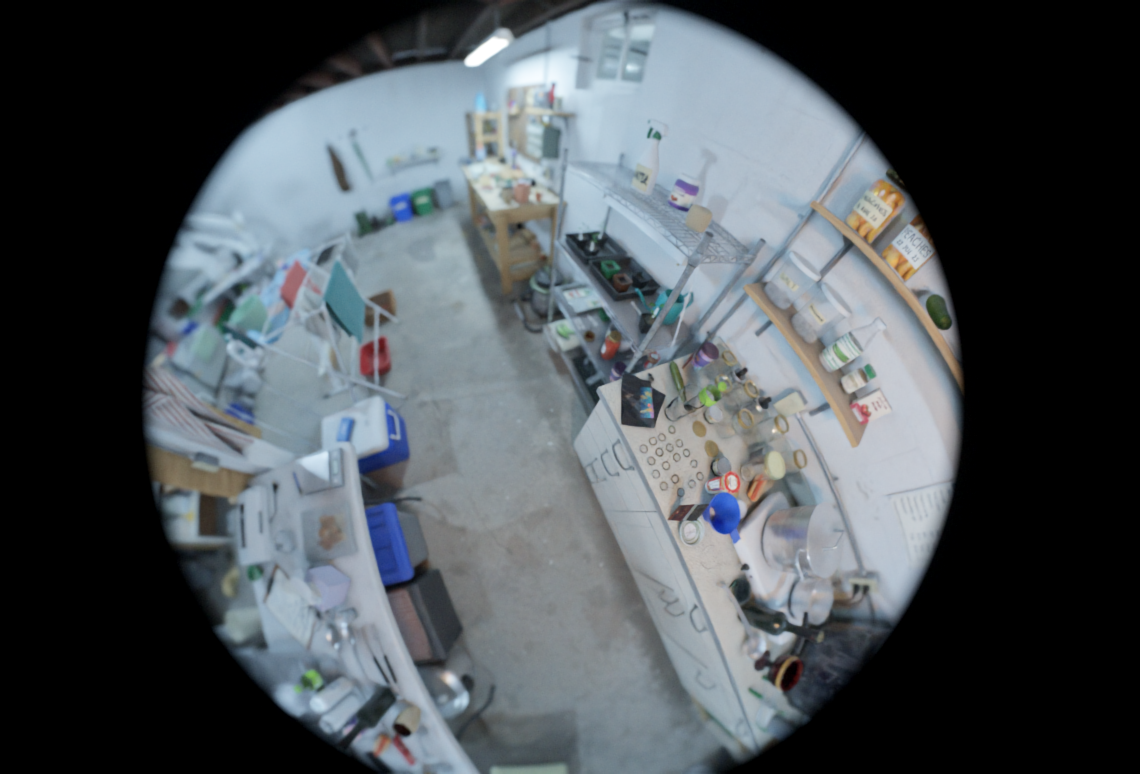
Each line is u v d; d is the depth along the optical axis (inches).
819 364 17.60
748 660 16.76
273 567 20.30
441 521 53.71
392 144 81.61
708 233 18.05
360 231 110.20
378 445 46.18
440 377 71.30
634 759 24.66
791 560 16.86
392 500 45.57
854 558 16.74
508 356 76.36
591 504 58.77
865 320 13.85
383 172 93.05
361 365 65.72
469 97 75.19
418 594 34.96
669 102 20.80
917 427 9.92
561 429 67.11
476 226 112.76
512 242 90.69
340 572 22.94
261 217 68.05
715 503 25.34
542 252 85.97
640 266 43.71
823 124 7.86
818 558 14.45
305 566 22.08
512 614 45.33
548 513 57.10
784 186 15.87
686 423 31.61
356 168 82.54
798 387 24.48
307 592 15.96
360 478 55.48
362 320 47.26
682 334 39.10
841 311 13.72
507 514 56.20
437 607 37.96
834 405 15.74
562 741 28.61
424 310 83.34
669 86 18.77
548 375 74.36
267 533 22.07
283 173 58.98
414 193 112.97
